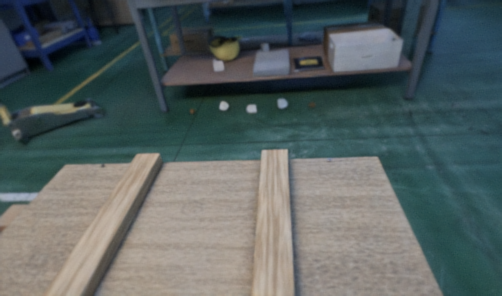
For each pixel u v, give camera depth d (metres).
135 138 1.902
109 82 2.808
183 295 0.449
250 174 0.667
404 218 0.525
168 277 0.476
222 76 2.103
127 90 2.599
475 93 1.930
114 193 0.614
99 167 0.749
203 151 1.703
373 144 1.594
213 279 0.465
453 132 1.608
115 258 0.517
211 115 2.061
